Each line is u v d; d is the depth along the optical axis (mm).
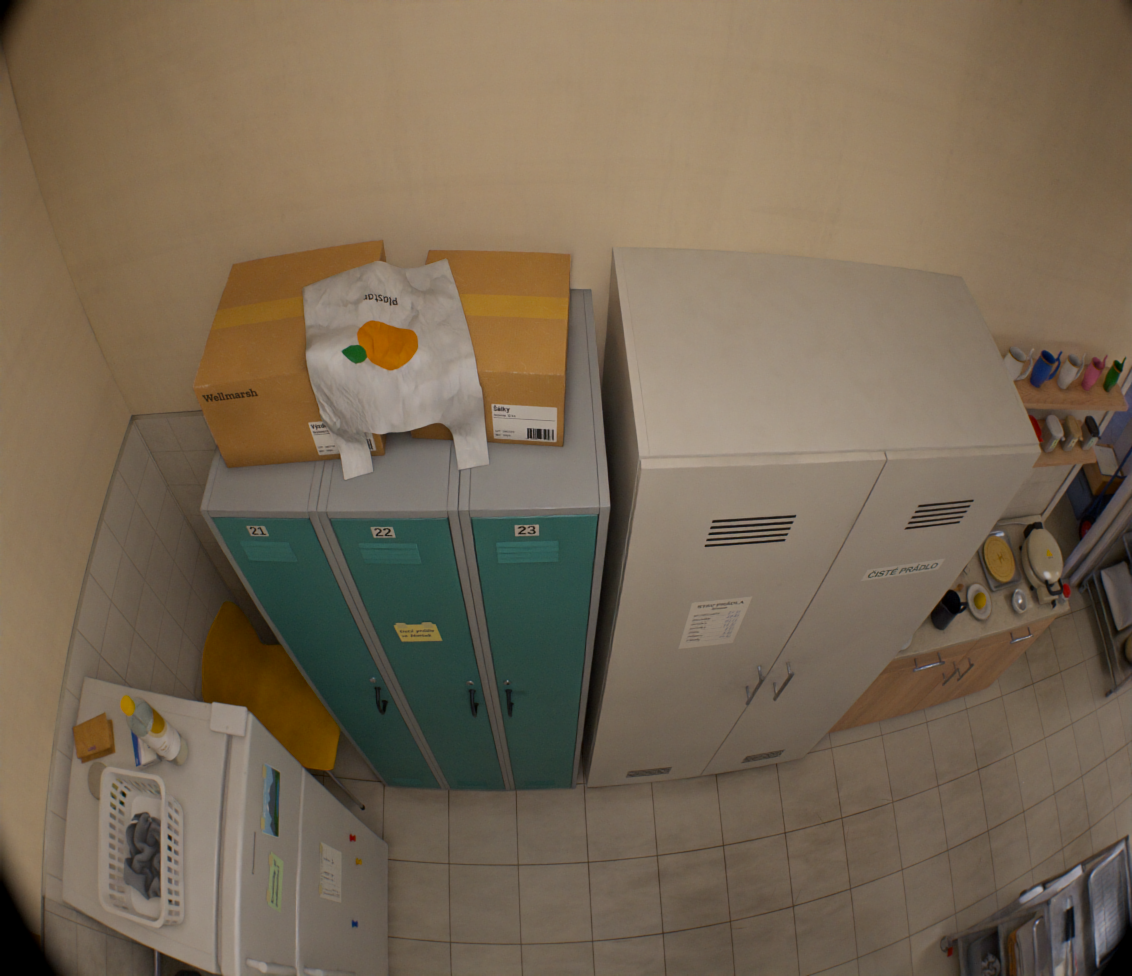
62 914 857
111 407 1472
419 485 1158
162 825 953
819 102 1146
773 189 1293
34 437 1083
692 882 2349
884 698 2389
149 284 1297
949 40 1010
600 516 1172
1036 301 1502
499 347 1122
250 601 2364
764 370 1207
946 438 1142
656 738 2079
